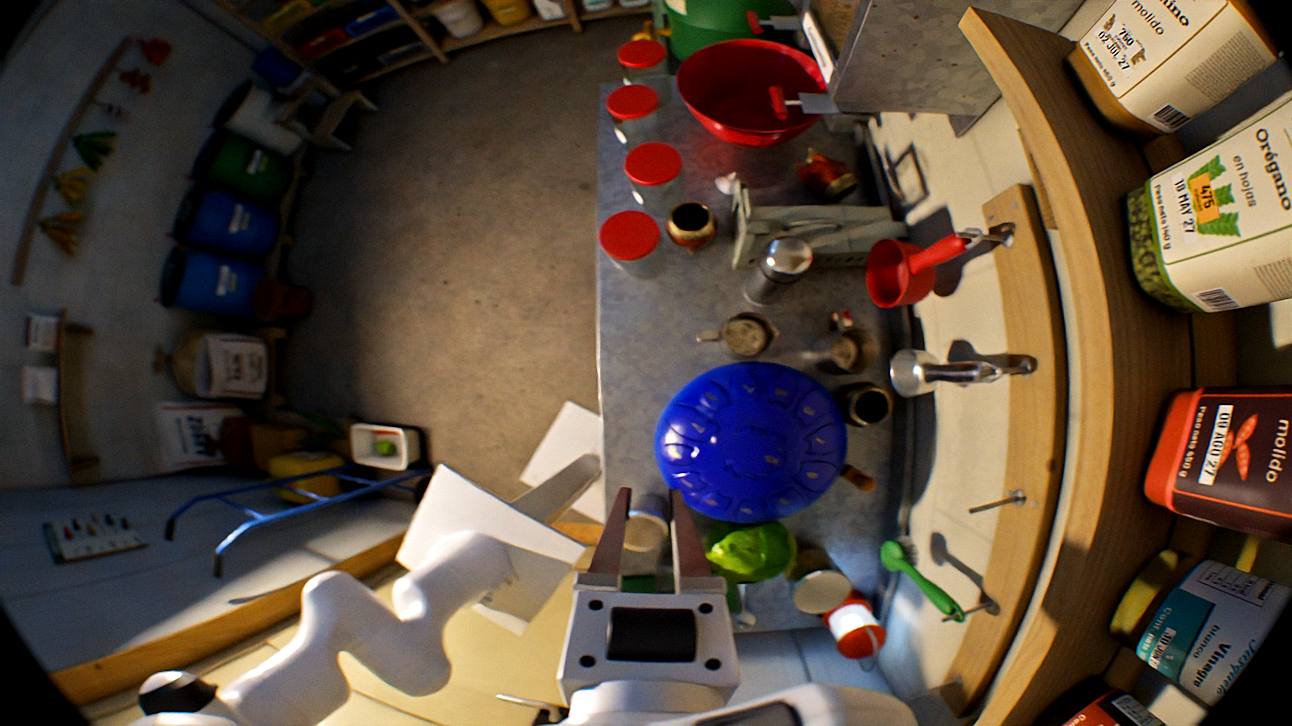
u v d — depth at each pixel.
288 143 1.887
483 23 1.811
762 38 0.805
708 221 0.703
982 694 0.227
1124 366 0.101
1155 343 0.097
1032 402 0.303
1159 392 0.094
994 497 0.369
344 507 1.483
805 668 0.581
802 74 0.657
